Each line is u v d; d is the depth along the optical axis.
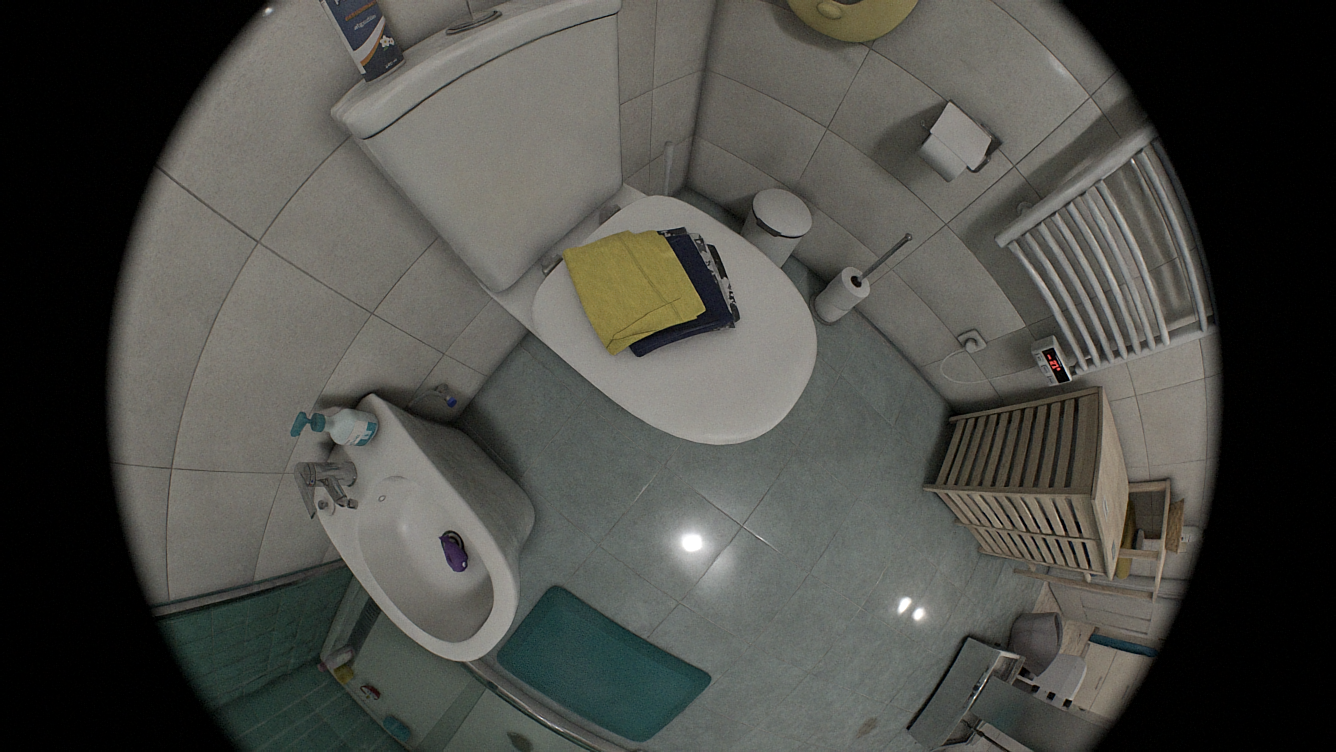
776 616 0.798
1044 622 0.592
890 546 0.858
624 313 0.425
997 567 0.852
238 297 0.151
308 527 0.419
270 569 0.304
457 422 0.850
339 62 0.098
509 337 0.846
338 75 0.109
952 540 0.871
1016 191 0.319
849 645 0.780
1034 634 0.620
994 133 0.271
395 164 0.190
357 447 0.436
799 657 0.768
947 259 0.598
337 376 0.382
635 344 0.432
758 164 0.795
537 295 0.457
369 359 0.438
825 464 0.900
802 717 0.711
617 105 0.357
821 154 0.633
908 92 0.344
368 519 0.437
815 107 0.524
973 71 0.204
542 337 0.451
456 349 0.669
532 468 0.843
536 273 0.513
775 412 0.445
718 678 0.746
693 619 0.786
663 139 0.739
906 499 0.893
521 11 0.155
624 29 0.343
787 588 0.818
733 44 0.475
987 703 0.446
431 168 0.222
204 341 0.117
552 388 0.891
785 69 0.474
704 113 0.731
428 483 0.440
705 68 0.581
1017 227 0.341
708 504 0.857
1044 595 0.817
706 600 0.800
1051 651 0.471
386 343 0.460
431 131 0.190
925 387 0.982
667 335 0.424
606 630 0.749
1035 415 0.587
